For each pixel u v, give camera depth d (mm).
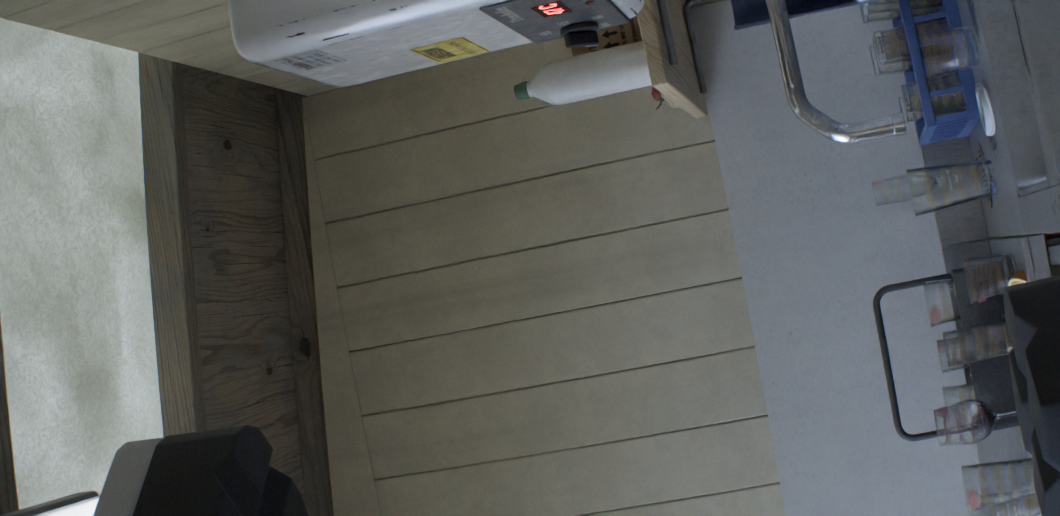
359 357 3070
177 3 2083
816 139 2831
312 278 3111
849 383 2820
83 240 2329
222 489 125
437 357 3028
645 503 2925
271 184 3082
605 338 2942
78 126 2334
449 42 1640
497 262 2995
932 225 2778
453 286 3018
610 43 2476
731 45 2870
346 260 3075
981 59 2208
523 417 2985
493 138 2994
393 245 3049
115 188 2450
